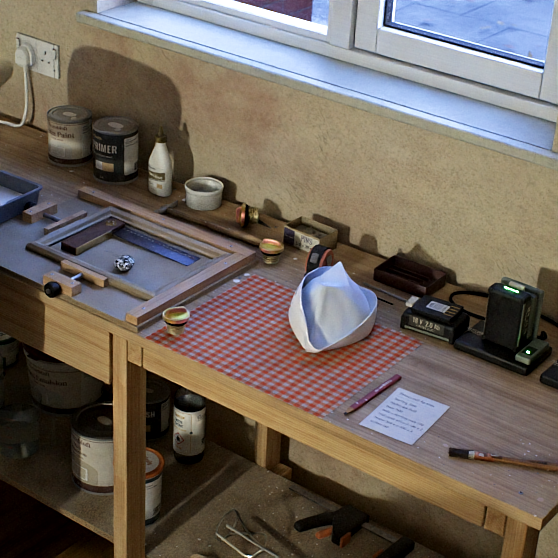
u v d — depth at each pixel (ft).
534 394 8.207
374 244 9.792
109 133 10.332
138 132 10.835
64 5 10.827
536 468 7.516
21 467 10.657
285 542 10.025
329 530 10.060
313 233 9.781
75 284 8.876
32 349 11.051
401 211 9.540
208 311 8.877
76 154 10.748
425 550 10.029
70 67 11.040
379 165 9.513
